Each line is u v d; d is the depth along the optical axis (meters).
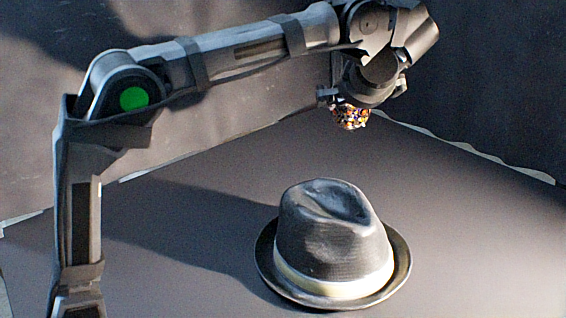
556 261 0.767
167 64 0.472
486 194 0.943
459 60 1.044
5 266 0.887
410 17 0.593
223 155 1.188
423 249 0.821
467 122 1.104
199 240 0.901
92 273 0.518
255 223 0.931
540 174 2.280
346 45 0.549
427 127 1.202
